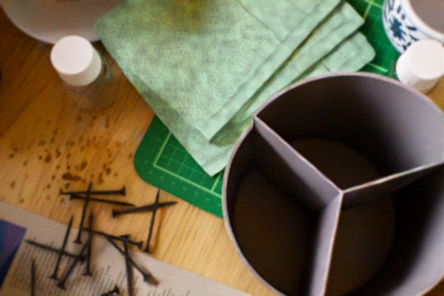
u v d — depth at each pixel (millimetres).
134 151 519
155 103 516
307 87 386
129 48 510
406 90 368
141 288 496
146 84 519
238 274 499
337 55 524
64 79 463
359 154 500
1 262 500
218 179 511
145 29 513
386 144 449
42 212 509
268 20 522
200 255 502
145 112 526
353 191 375
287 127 457
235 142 509
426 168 377
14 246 503
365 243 487
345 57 523
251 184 496
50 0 539
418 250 415
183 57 514
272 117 413
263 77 512
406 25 468
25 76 533
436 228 398
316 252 420
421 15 528
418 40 469
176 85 506
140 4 512
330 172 498
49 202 511
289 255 485
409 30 468
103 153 519
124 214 509
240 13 523
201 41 518
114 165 517
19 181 514
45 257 501
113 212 501
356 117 437
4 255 501
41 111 526
